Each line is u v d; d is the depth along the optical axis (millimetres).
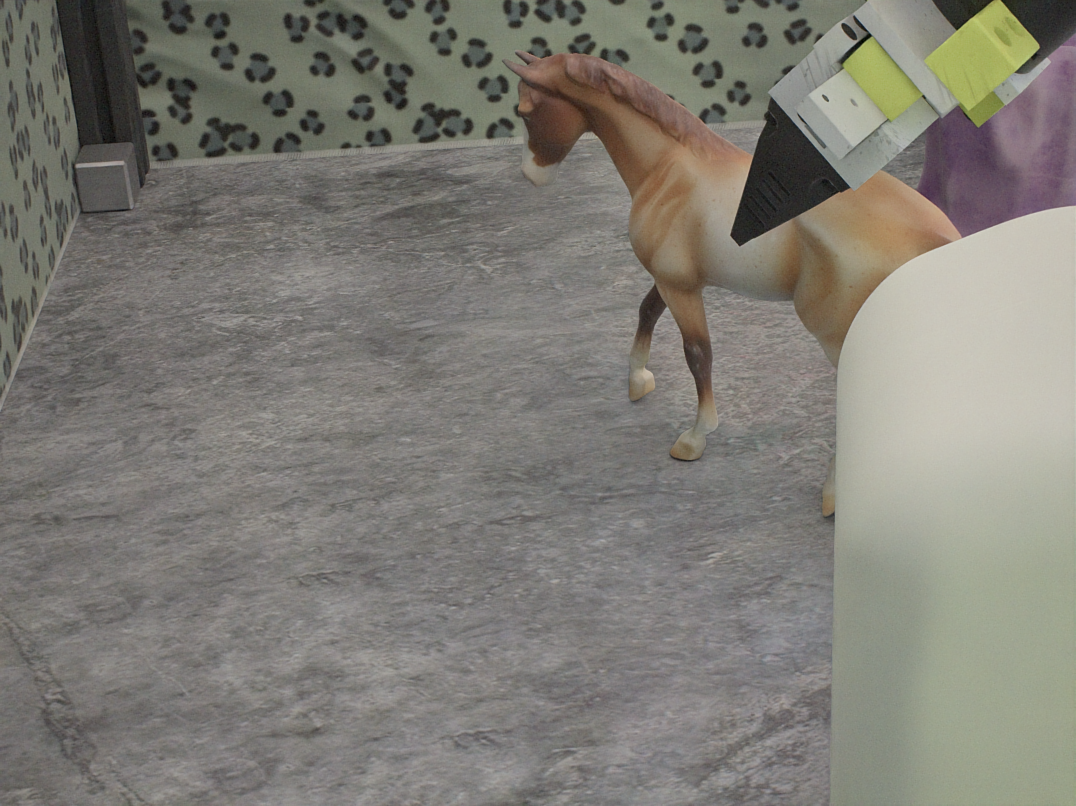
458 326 891
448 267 948
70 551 739
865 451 377
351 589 706
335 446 799
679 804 594
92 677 667
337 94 1072
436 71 1068
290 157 1087
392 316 903
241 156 1085
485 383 840
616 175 1041
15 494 779
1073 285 385
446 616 688
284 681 659
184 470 788
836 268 672
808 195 629
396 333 888
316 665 666
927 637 362
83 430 822
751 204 655
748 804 592
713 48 1070
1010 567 350
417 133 1084
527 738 625
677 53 1071
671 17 1061
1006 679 361
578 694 644
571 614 685
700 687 644
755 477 760
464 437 800
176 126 1075
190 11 1047
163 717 645
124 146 1040
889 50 594
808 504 740
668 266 731
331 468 783
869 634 372
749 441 785
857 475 375
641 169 731
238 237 994
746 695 639
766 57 1074
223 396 843
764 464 768
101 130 1050
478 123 1083
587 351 862
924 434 362
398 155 1083
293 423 818
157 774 619
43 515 763
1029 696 361
